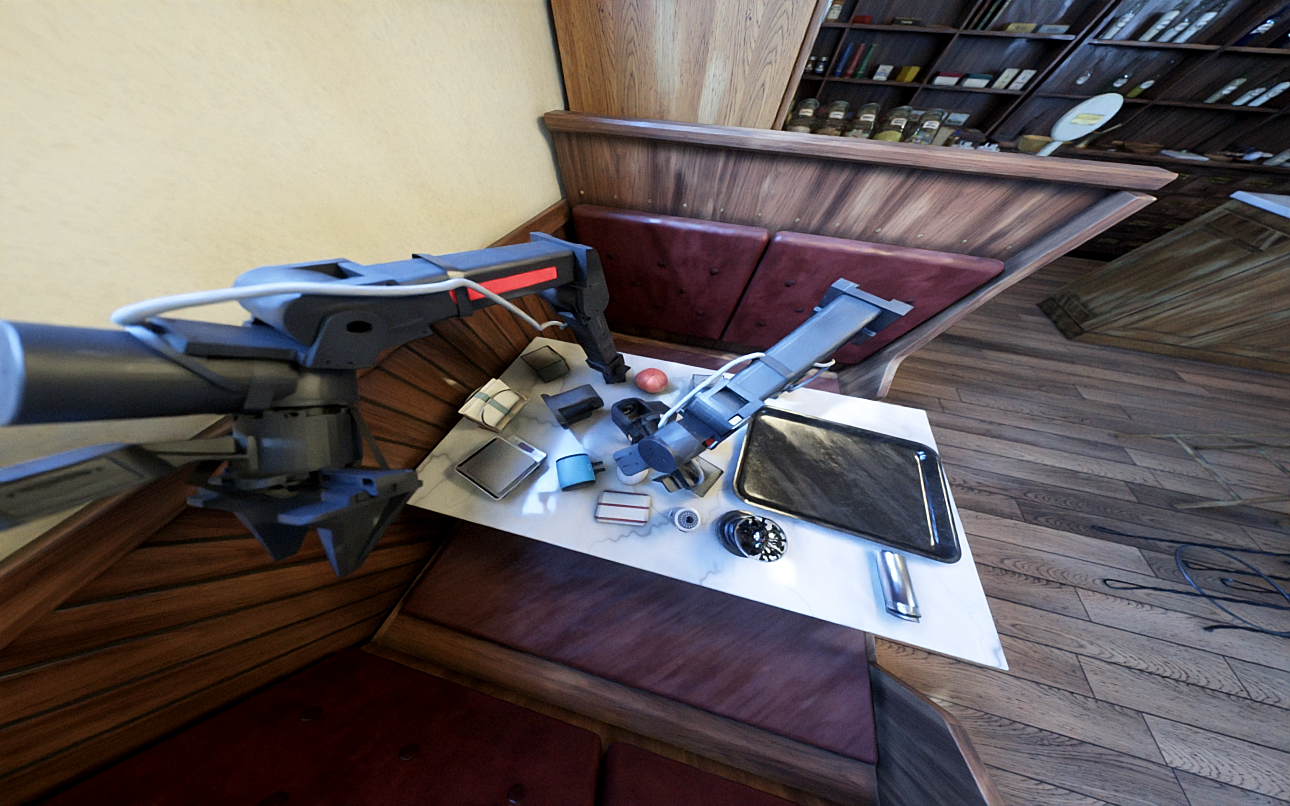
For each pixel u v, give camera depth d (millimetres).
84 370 118
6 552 225
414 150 393
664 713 556
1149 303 1651
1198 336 1744
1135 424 1540
